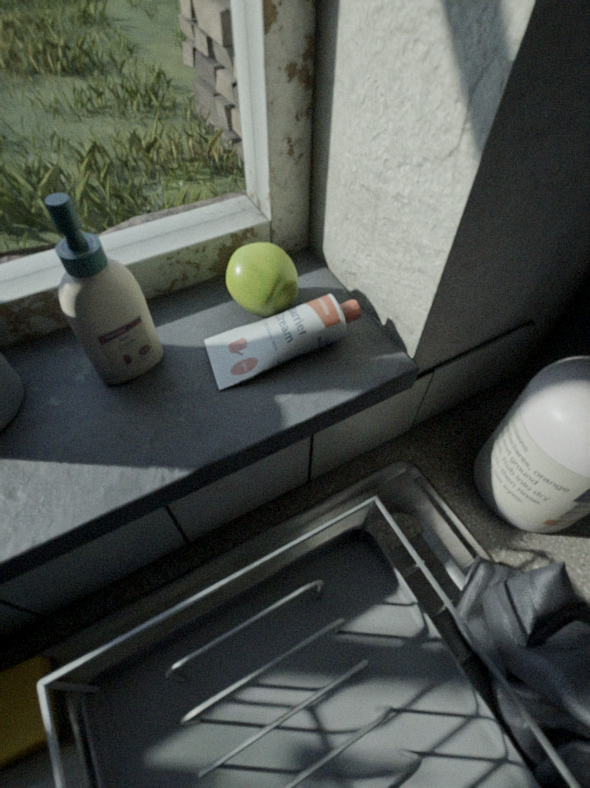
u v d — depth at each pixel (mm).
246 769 359
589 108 289
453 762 363
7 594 356
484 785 355
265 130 401
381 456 531
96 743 360
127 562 424
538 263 412
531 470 406
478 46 245
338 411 396
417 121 305
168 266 451
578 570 455
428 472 519
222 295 472
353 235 432
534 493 421
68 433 370
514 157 287
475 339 467
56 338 434
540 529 464
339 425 436
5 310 400
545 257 410
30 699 357
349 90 354
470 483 511
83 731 375
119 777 355
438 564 461
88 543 361
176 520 414
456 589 447
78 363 415
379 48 309
